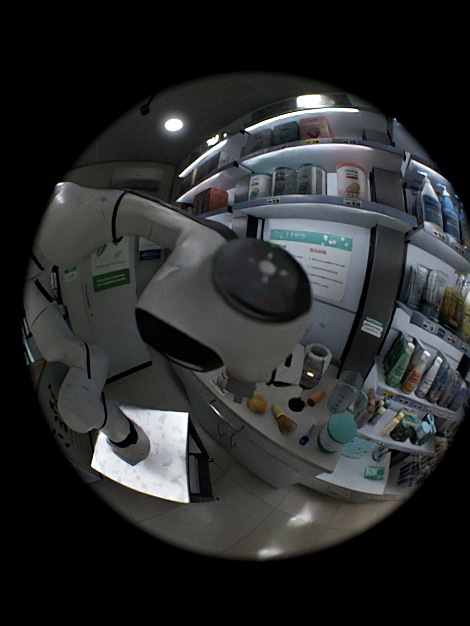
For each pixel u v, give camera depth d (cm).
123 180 78.1
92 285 79.5
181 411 118.0
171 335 10.2
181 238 16.1
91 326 85.7
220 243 15.8
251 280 7.8
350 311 60.8
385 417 44.8
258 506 45.3
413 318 25.3
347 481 36.7
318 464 26.4
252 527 26.7
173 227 15.0
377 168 23.5
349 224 50.0
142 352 147.7
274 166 51.3
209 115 47.6
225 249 8.6
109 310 102.9
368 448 43.3
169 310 9.8
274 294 7.9
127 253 104.2
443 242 10.9
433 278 20.4
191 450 83.6
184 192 83.4
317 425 40.0
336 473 44.8
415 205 19.6
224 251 8.5
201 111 38.1
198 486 44.8
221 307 7.3
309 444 33.5
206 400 67.0
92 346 21.2
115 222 9.9
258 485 63.1
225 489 57.3
